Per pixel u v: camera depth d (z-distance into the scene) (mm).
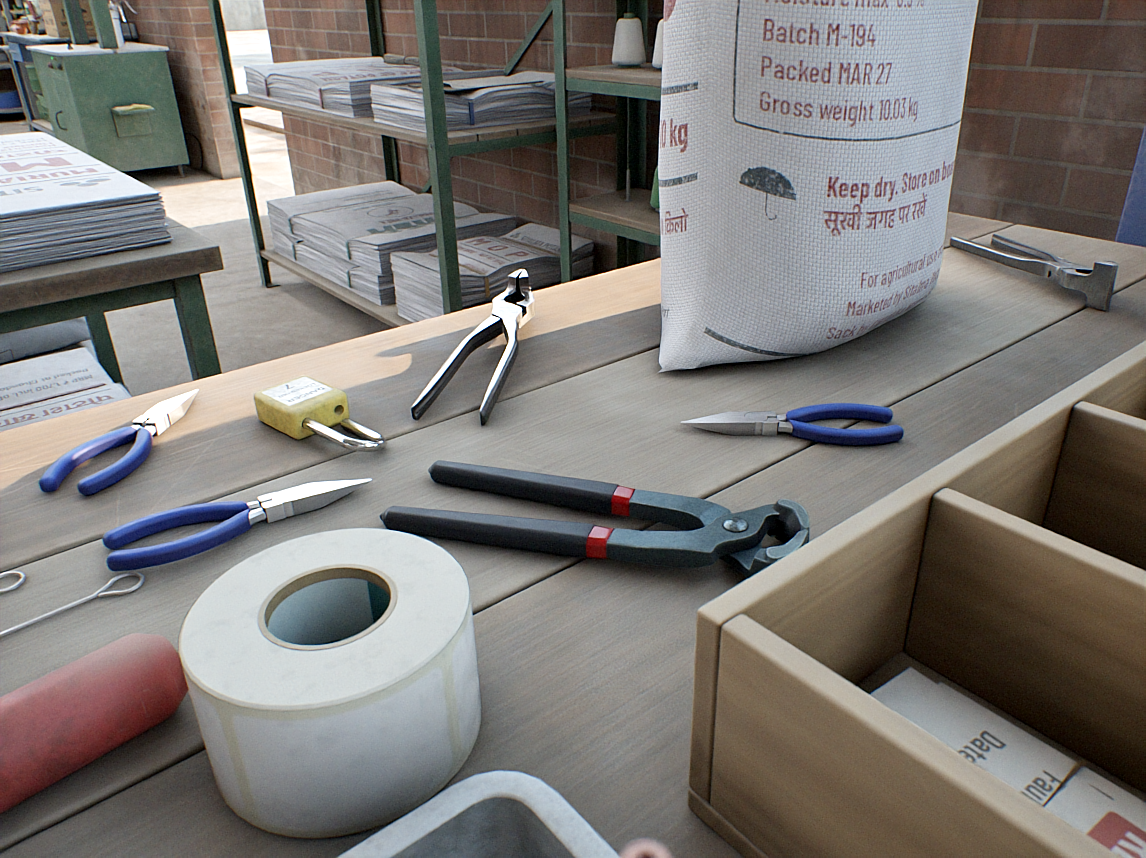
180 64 5660
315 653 262
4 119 8691
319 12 3945
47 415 1849
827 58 499
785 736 225
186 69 5598
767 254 554
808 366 588
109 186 1385
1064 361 589
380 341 643
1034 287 732
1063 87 1670
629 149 2553
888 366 586
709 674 243
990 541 280
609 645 342
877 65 509
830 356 604
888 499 288
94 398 1925
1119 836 234
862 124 522
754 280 563
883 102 522
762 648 224
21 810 277
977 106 1806
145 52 5367
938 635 307
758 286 563
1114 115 1617
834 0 485
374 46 3587
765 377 573
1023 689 287
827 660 284
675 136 567
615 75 2139
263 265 3597
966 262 800
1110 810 241
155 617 362
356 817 264
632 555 382
